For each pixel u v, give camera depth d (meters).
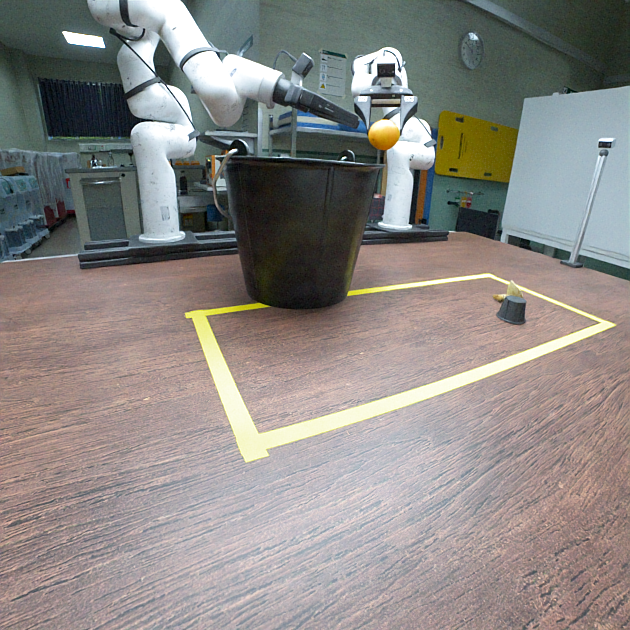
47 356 0.436
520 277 0.920
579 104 1.673
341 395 0.406
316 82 2.175
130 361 0.443
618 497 0.269
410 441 0.339
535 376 0.456
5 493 0.246
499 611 0.191
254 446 0.323
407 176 1.155
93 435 0.315
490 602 0.196
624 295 0.835
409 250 1.124
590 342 0.561
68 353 0.448
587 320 0.656
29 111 5.973
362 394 0.410
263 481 0.286
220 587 0.201
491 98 2.884
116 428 0.328
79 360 0.434
